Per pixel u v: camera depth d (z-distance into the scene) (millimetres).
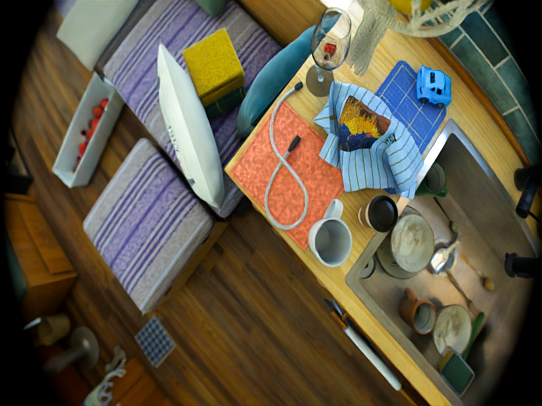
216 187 818
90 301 1494
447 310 742
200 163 812
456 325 737
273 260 1490
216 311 1474
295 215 598
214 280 1489
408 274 757
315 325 1455
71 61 1633
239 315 1470
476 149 602
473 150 602
